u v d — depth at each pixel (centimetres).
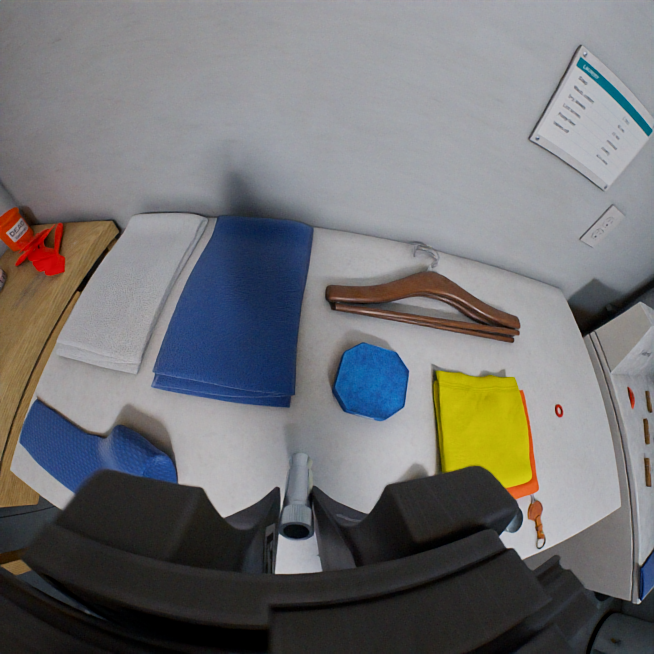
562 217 33.8
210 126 28.8
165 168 34.7
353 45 18.9
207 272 34.6
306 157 34.1
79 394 23.2
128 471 17.8
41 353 27.8
